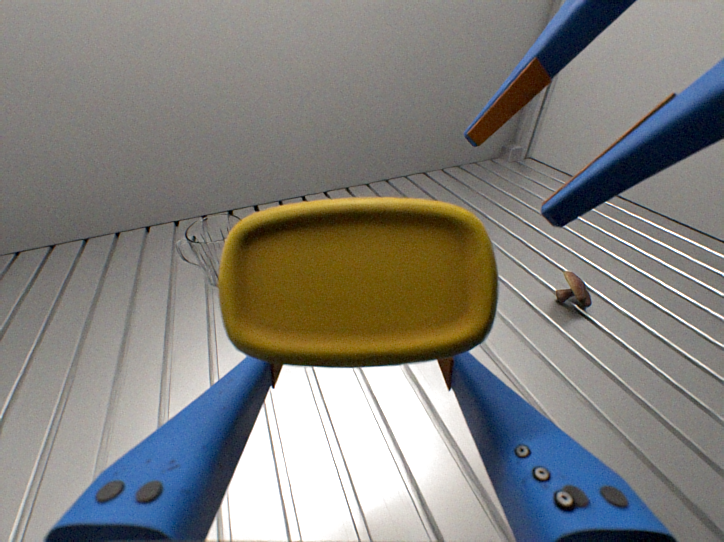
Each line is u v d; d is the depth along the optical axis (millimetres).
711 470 292
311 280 74
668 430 320
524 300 469
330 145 686
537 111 795
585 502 61
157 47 492
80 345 423
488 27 667
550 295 470
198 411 86
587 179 89
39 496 286
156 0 462
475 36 667
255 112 595
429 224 74
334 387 363
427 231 74
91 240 607
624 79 638
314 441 318
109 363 394
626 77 634
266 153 646
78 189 561
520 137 856
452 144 804
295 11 530
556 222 98
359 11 564
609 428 332
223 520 280
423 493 283
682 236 579
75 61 467
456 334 71
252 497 283
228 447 82
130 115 528
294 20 537
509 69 742
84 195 569
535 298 465
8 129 483
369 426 328
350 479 293
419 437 319
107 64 482
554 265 531
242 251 74
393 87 665
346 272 74
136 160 568
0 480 297
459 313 72
